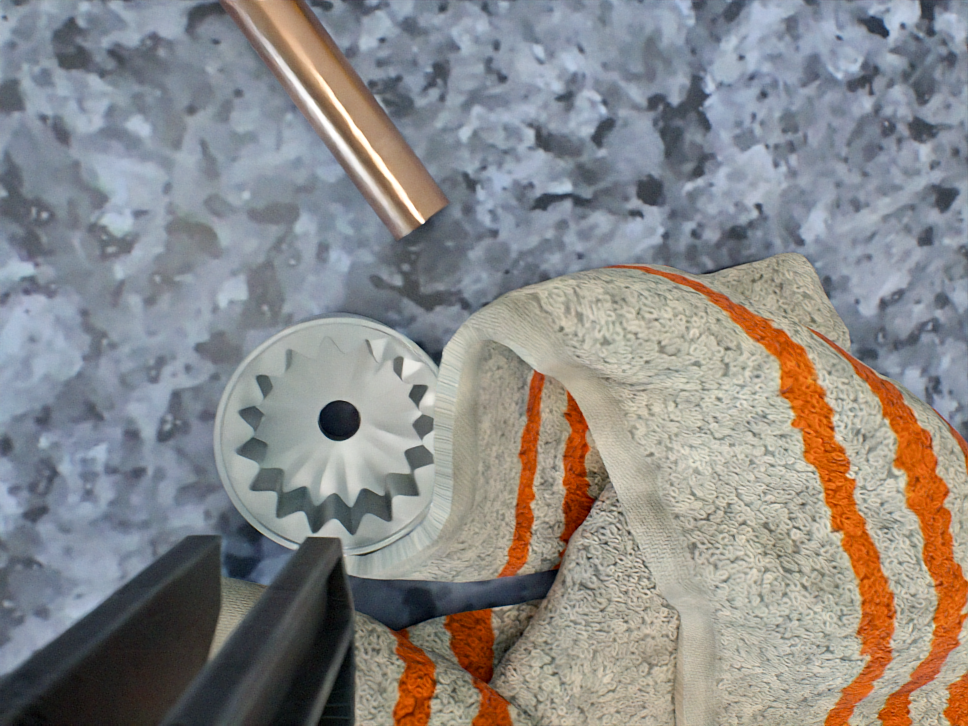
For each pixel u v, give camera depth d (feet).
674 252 0.672
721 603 0.549
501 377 0.522
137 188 0.594
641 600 0.602
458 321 0.644
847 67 0.689
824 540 0.545
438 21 0.625
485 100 0.636
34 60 0.576
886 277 0.709
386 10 0.617
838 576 0.544
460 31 0.629
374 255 0.628
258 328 0.616
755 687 0.610
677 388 0.525
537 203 0.649
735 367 0.503
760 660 0.585
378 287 0.631
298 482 0.549
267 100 0.606
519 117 0.641
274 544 0.629
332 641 0.326
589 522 0.608
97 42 0.583
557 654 0.584
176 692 0.306
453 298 0.642
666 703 0.624
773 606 0.539
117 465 0.605
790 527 0.546
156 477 0.610
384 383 0.555
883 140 0.700
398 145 0.581
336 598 0.351
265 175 0.610
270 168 0.610
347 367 0.550
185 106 0.596
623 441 0.558
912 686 0.650
